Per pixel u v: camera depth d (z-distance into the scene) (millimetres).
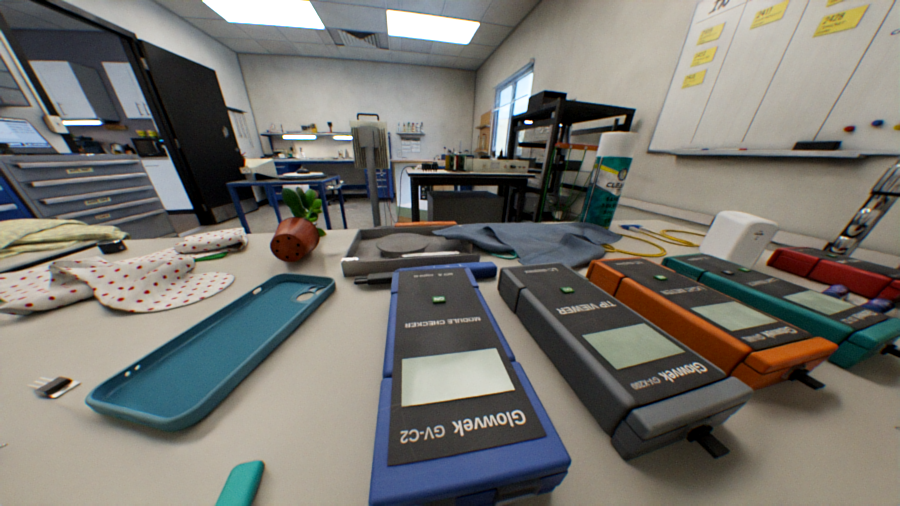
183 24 2573
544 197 1523
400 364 115
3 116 1285
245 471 89
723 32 995
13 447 95
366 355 157
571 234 334
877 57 642
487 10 2476
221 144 3029
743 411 122
